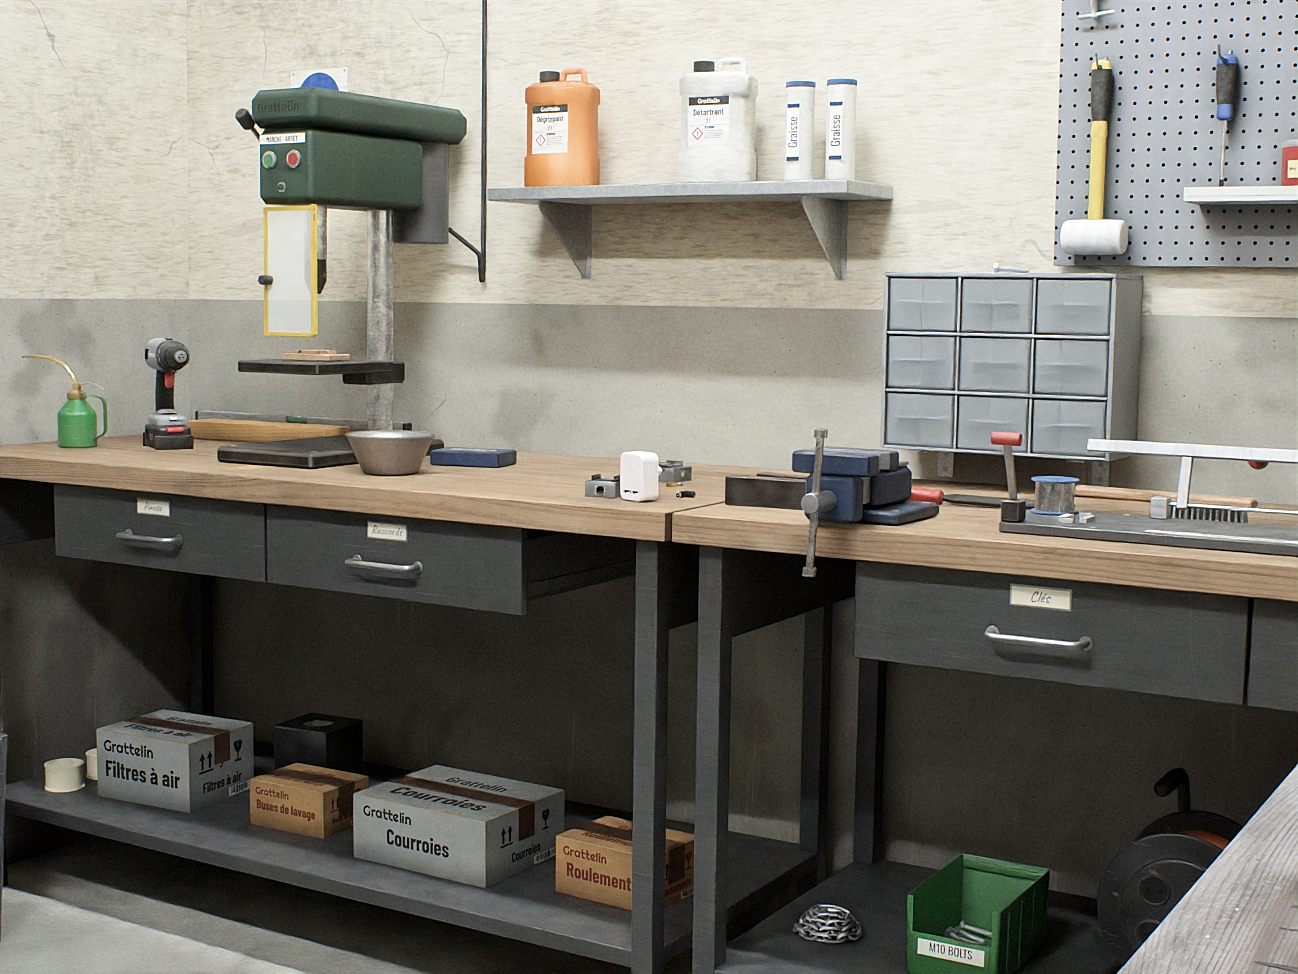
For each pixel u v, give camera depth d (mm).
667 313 3384
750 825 3387
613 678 3521
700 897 2660
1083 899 2988
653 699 2673
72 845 3834
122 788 3488
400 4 3651
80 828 3380
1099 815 3026
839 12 3146
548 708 3610
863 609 2483
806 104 3080
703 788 2641
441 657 3744
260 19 3853
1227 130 2793
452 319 3651
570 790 3600
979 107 3027
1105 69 2852
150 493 3201
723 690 2623
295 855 3173
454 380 3662
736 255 3296
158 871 3673
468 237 3612
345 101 3210
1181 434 2897
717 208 3308
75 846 3827
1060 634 2337
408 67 3654
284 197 3209
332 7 3745
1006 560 2332
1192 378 2880
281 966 3165
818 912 2790
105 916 3400
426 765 3791
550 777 3623
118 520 3251
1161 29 2832
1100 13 2861
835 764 3281
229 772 3518
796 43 3195
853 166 3063
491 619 3666
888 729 3219
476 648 3693
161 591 4024
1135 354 2890
